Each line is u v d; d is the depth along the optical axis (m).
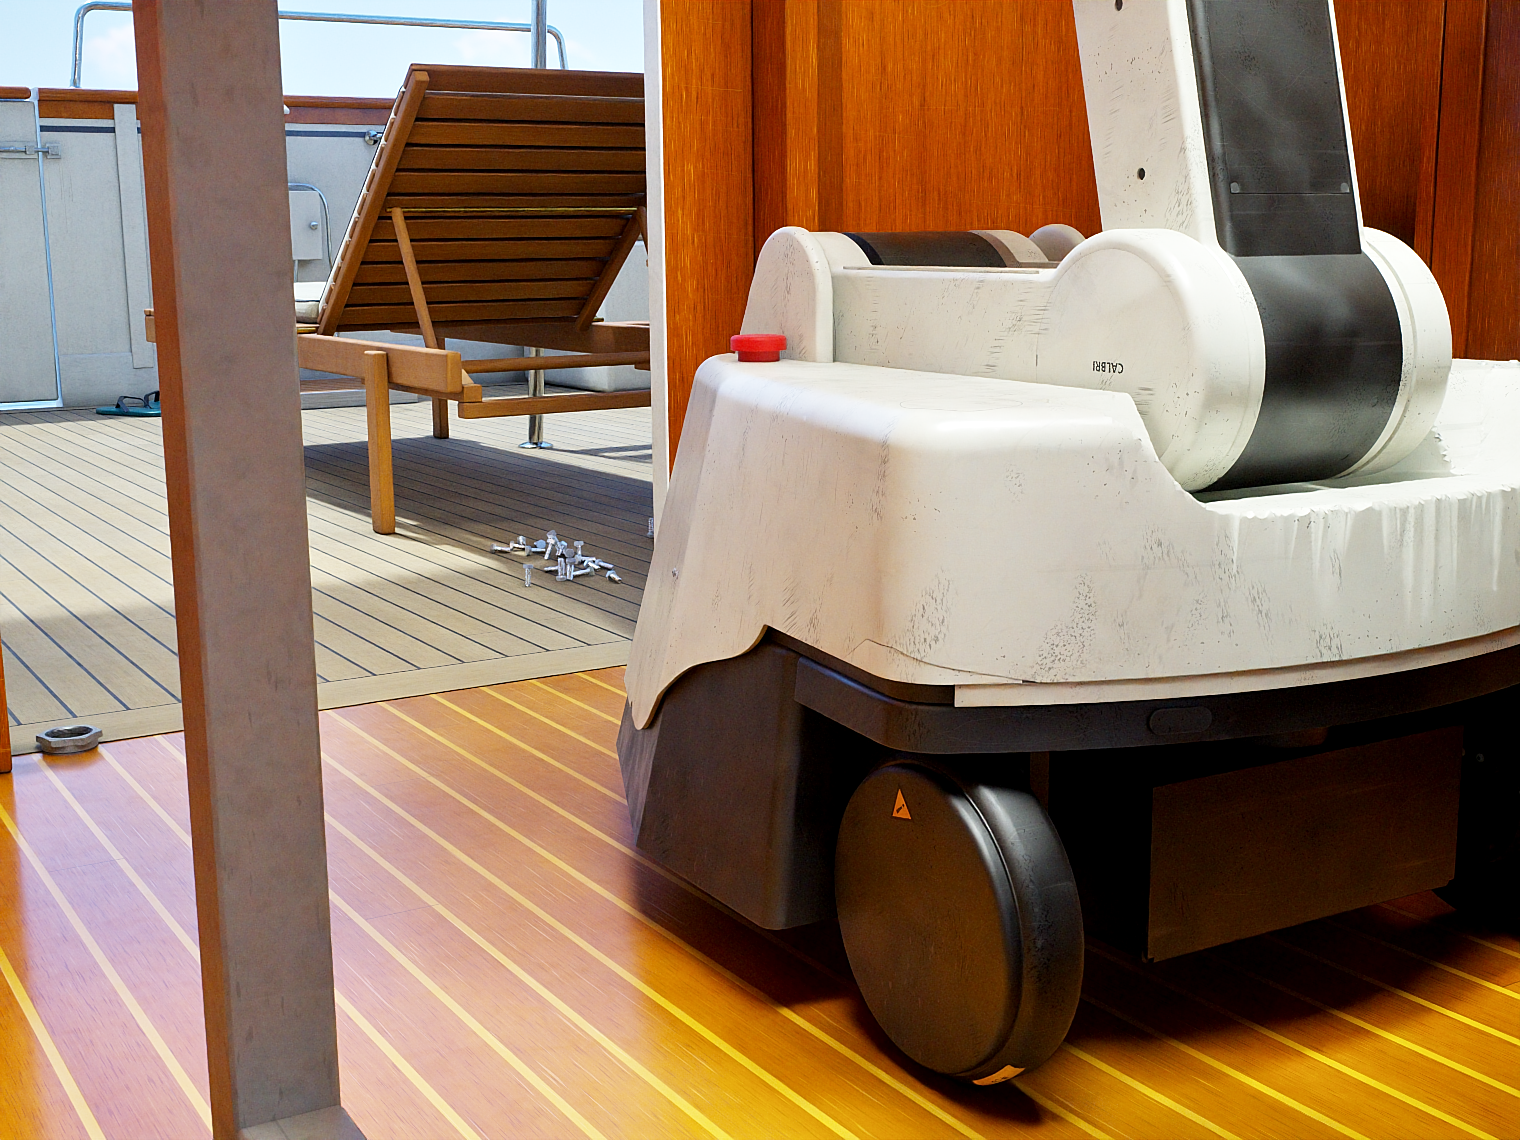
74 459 3.942
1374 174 2.442
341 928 1.256
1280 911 1.078
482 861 1.387
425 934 1.244
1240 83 1.034
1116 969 1.172
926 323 1.204
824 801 1.090
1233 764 1.203
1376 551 0.986
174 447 0.504
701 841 1.159
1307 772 1.071
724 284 2.024
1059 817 1.089
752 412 1.138
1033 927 0.930
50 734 1.711
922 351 1.211
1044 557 0.932
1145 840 1.023
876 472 0.956
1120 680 0.948
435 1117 0.986
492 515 3.094
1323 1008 1.111
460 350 5.753
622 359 3.051
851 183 2.009
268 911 0.522
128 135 5.130
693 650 1.182
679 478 1.336
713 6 1.964
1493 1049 1.053
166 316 0.496
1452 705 1.212
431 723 1.781
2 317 5.039
